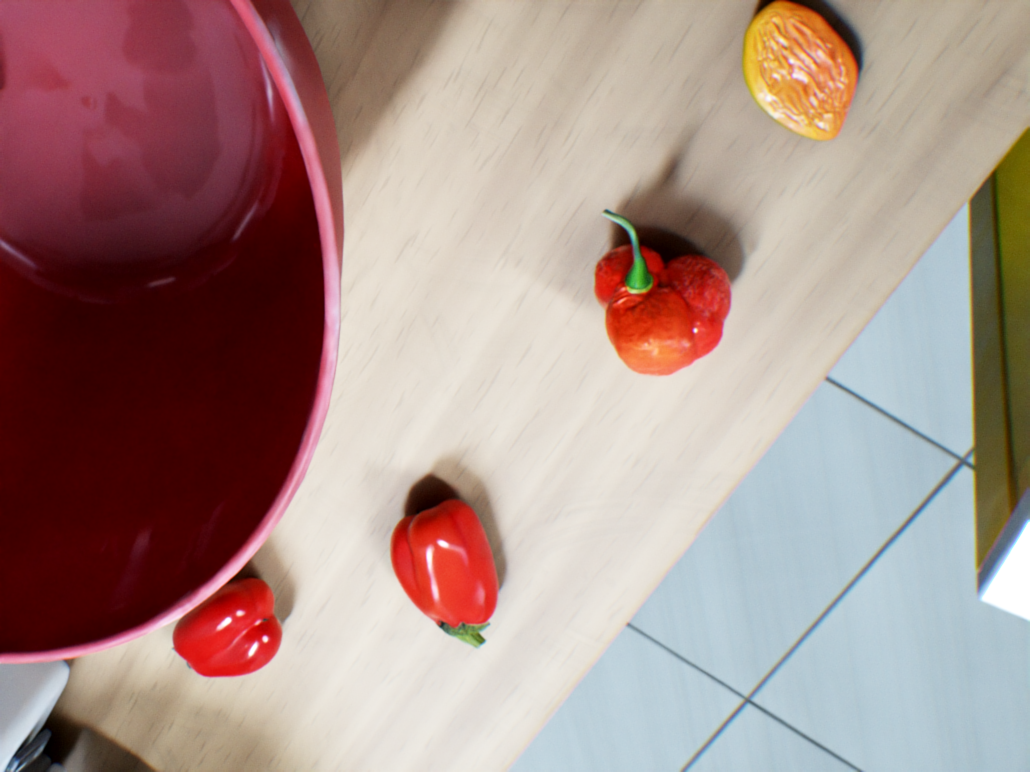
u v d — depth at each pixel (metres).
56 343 0.627
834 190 0.521
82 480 0.582
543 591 0.620
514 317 0.578
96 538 0.555
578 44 0.531
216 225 0.600
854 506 1.375
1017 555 0.543
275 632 0.648
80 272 0.630
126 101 0.593
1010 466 0.584
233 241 0.598
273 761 0.703
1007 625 1.370
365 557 0.643
